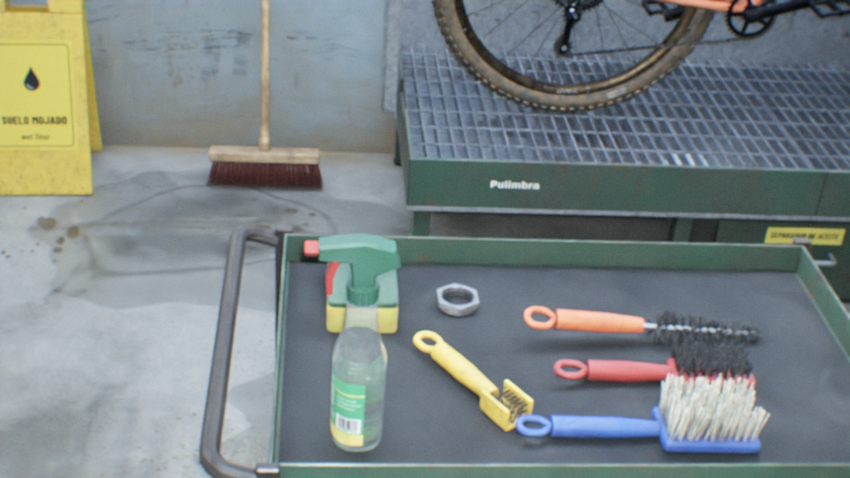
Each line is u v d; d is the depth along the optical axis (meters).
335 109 3.413
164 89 3.339
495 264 1.545
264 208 3.168
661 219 3.273
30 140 3.082
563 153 2.786
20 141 3.079
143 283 2.816
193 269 2.884
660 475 1.172
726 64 3.392
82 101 3.069
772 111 3.147
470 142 2.990
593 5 2.802
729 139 3.119
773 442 1.268
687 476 1.176
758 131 2.963
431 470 1.145
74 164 3.123
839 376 1.381
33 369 2.503
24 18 2.974
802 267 1.562
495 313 1.445
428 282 1.494
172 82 3.330
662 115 3.005
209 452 1.120
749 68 3.334
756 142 2.972
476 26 3.273
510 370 1.347
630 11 3.282
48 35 2.998
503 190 2.678
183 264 2.900
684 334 1.392
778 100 3.191
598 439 1.252
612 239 3.158
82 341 2.601
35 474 2.229
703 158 3.008
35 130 3.075
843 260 2.884
